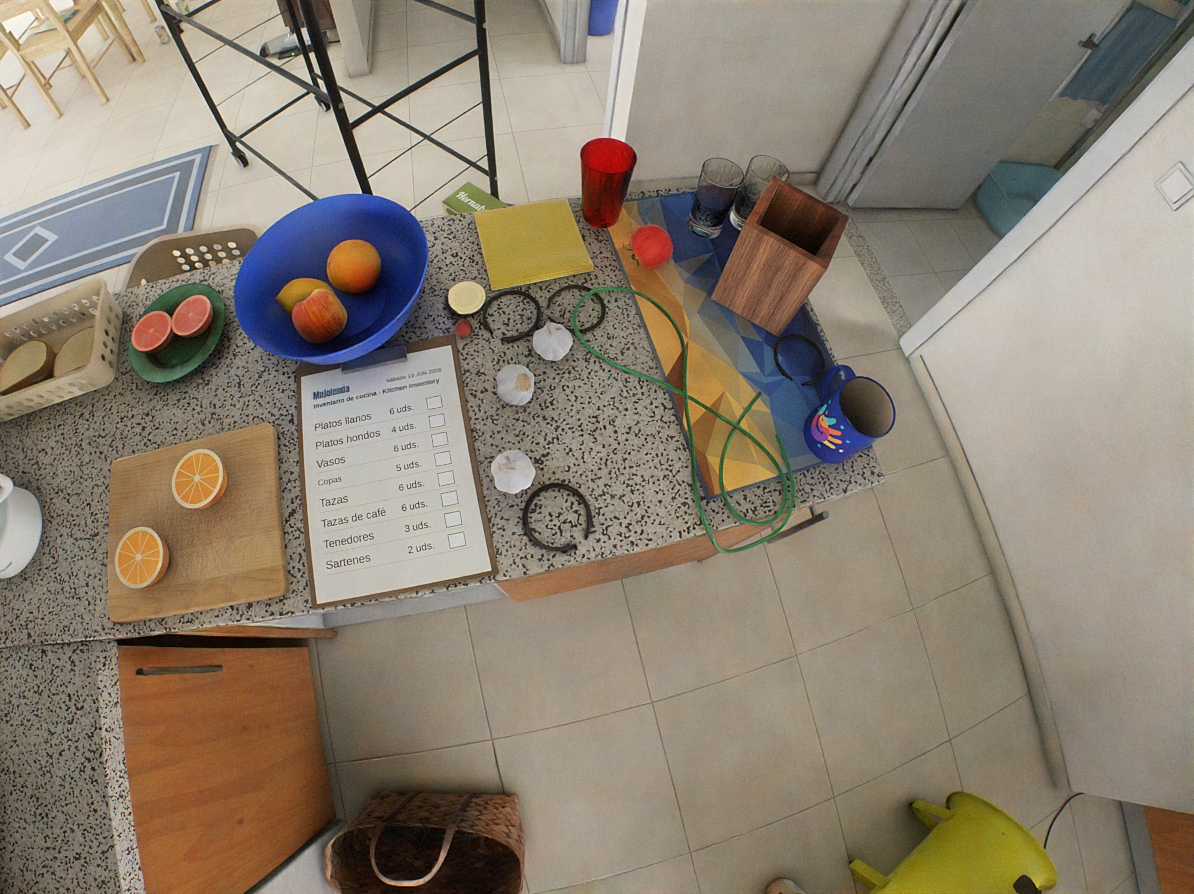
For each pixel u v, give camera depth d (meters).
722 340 0.730
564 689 1.351
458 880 0.994
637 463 0.653
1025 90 1.565
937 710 1.368
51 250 1.782
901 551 1.569
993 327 1.442
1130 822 1.165
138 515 0.552
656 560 1.067
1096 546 1.156
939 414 1.744
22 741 0.436
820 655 1.427
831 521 1.594
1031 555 1.396
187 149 2.060
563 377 0.691
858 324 1.909
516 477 0.594
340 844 0.970
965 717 1.359
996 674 1.417
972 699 1.383
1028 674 1.402
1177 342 0.873
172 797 0.576
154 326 0.637
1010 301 1.357
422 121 2.177
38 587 0.509
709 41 1.467
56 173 1.984
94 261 1.770
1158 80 0.752
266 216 1.909
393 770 1.221
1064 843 1.178
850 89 1.723
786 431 0.683
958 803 1.107
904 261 2.074
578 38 2.304
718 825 1.222
